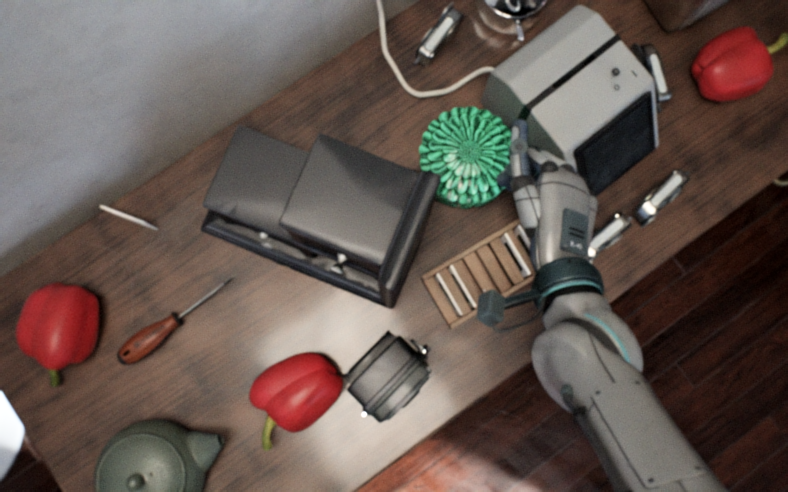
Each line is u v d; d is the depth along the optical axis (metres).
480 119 0.853
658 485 0.504
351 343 0.873
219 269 0.879
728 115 0.930
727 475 1.634
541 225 0.720
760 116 0.932
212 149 0.899
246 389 0.861
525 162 0.742
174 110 0.843
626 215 0.907
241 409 0.857
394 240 0.663
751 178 0.920
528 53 0.811
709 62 0.877
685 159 0.920
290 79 0.973
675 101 0.930
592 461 1.627
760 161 0.924
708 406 1.654
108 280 0.872
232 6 0.729
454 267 0.866
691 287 1.690
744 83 0.871
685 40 0.942
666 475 0.509
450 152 0.840
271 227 0.771
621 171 0.864
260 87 0.936
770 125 0.931
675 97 0.931
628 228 0.905
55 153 0.760
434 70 0.924
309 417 0.802
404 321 0.879
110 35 0.646
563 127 0.790
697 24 0.946
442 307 0.859
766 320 1.686
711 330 1.678
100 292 0.870
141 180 0.954
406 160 0.906
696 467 0.512
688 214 0.911
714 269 1.698
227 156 0.780
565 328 0.658
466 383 0.871
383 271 0.656
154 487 0.770
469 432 1.626
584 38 0.805
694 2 0.847
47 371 0.855
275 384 0.798
